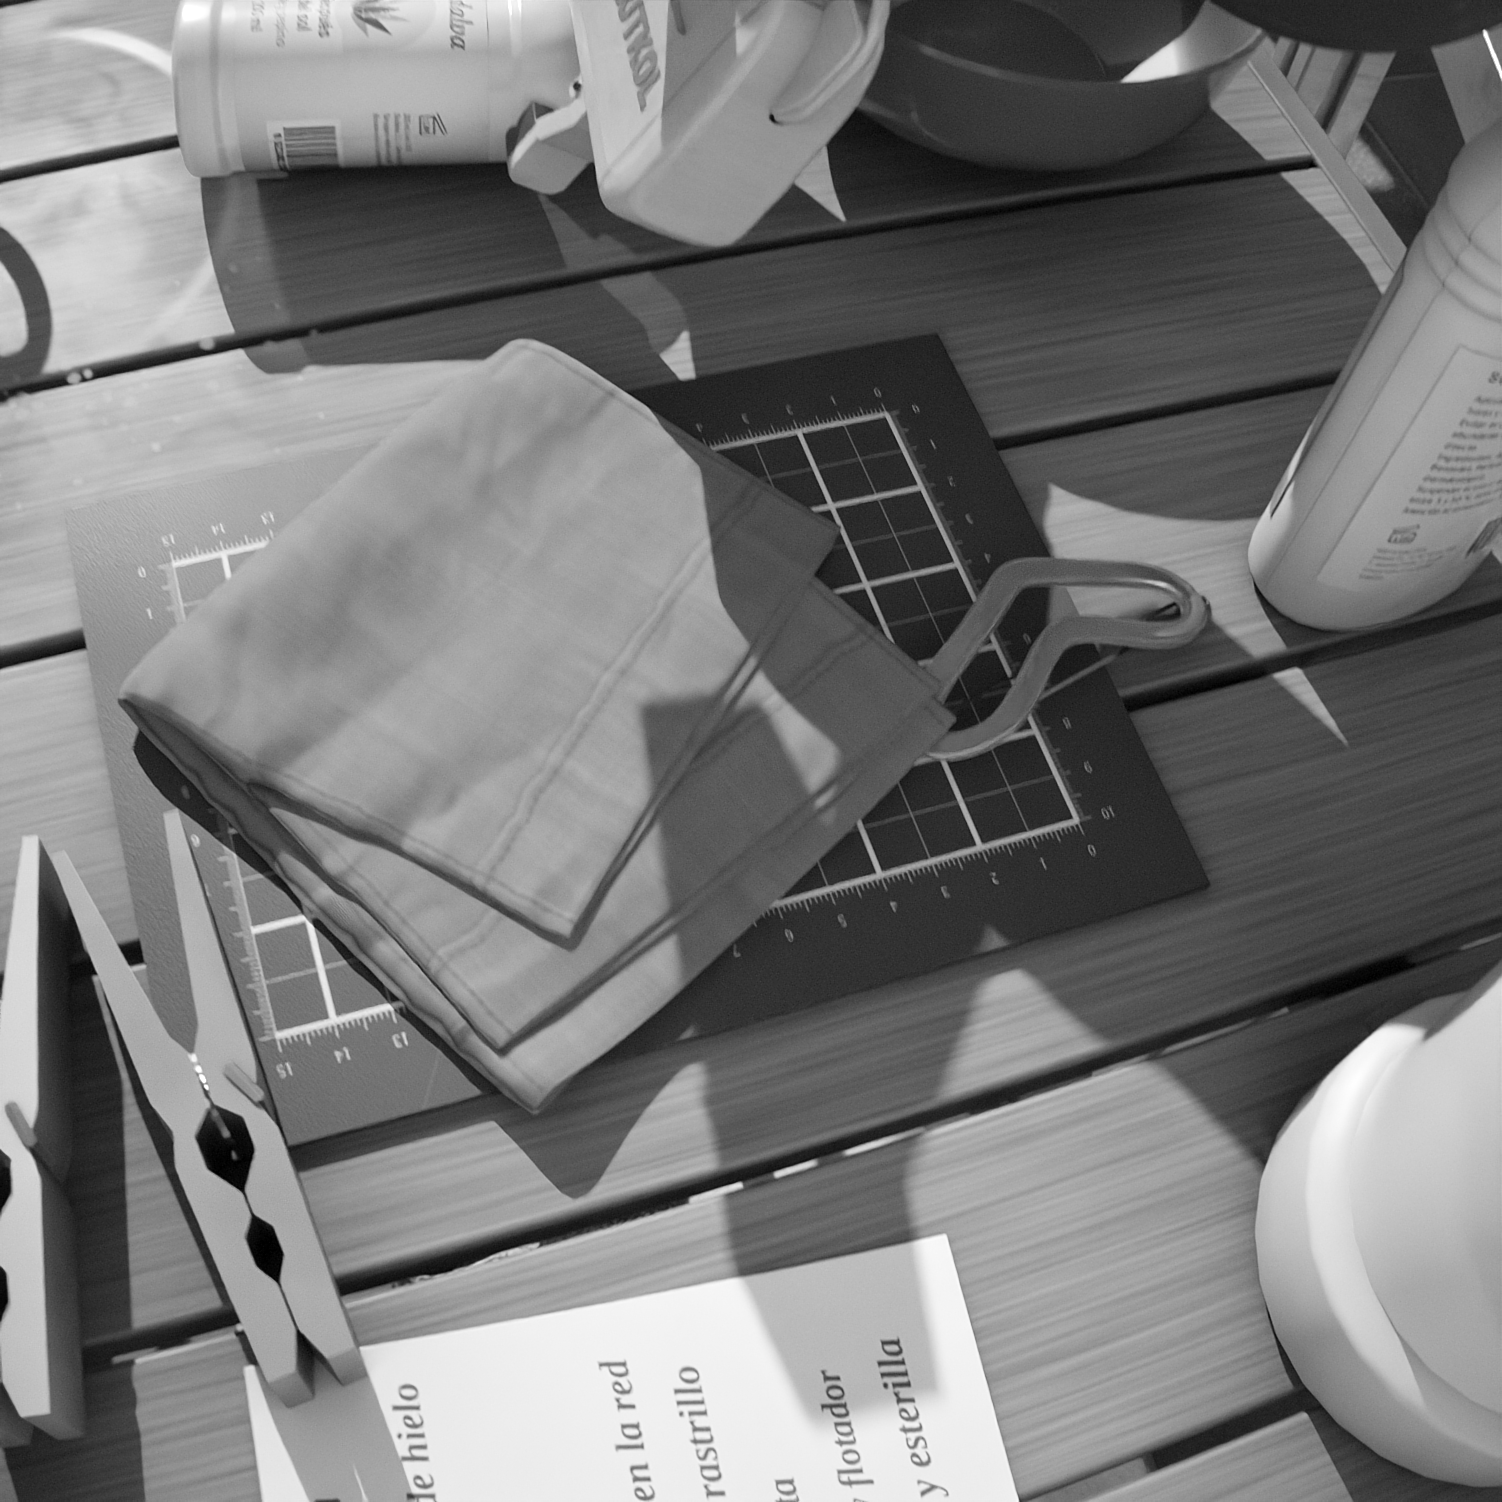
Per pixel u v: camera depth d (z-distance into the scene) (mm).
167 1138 370
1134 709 461
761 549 448
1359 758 449
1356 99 802
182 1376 346
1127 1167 389
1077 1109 395
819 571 456
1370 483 416
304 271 494
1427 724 457
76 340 474
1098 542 475
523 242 507
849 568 458
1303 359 518
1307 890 429
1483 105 620
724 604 437
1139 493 485
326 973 389
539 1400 351
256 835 399
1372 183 1658
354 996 387
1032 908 415
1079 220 536
